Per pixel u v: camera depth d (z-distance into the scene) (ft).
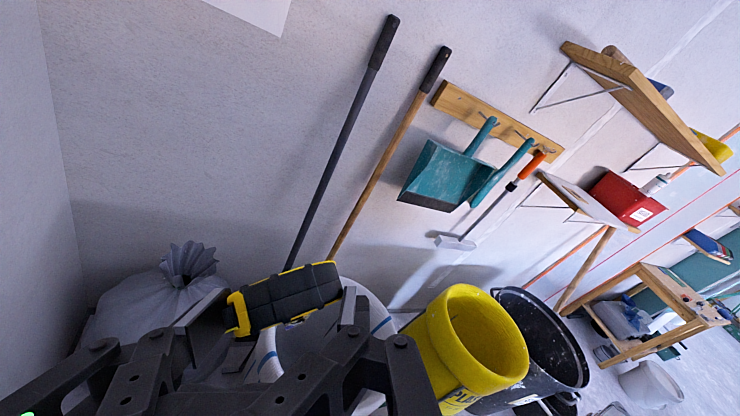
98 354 0.338
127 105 1.973
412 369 0.307
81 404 0.344
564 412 5.069
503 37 2.327
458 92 2.466
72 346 3.017
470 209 3.875
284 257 3.565
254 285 0.433
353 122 2.341
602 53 2.268
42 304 2.223
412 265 4.523
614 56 2.220
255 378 2.517
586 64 2.459
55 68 1.733
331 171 2.567
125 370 0.291
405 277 4.739
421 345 3.560
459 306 4.111
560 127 3.223
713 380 10.716
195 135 2.237
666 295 6.857
